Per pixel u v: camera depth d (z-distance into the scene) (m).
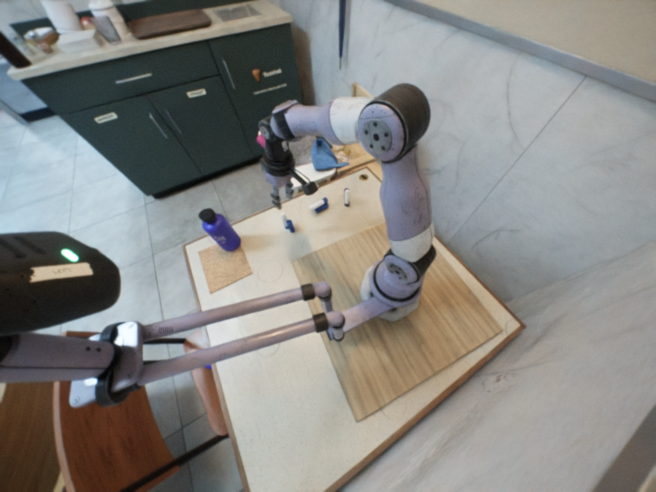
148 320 1.276
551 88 0.581
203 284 0.601
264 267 0.626
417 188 0.260
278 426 0.439
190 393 1.087
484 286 0.589
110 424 0.468
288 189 0.555
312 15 1.343
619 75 0.471
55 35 1.134
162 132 1.388
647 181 0.508
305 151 0.861
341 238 0.674
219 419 0.679
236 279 0.604
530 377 0.356
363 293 0.524
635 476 0.148
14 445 0.425
